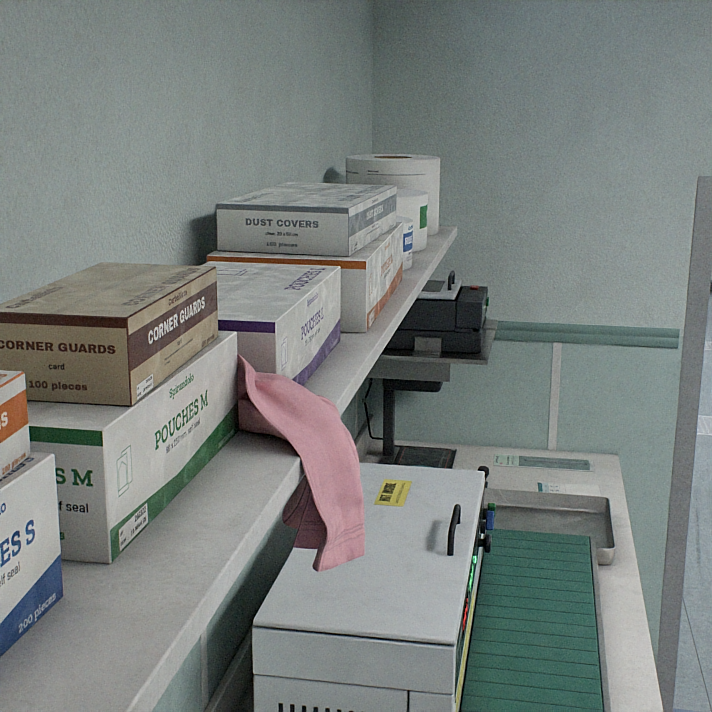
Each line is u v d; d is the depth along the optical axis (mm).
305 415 916
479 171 2670
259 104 1648
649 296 2671
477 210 2694
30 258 942
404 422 2868
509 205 2677
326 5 2089
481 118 2638
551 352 2750
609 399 2753
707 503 4756
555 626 1742
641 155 2592
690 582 4004
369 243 1407
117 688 537
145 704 541
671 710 2932
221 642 1592
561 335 2727
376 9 2619
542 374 2768
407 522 1716
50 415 677
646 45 2530
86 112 1040
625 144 2592
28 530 585
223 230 1325
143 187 1194
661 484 2784
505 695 1546
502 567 1951
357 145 2499
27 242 935
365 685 1398
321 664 1401
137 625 599
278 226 1308
